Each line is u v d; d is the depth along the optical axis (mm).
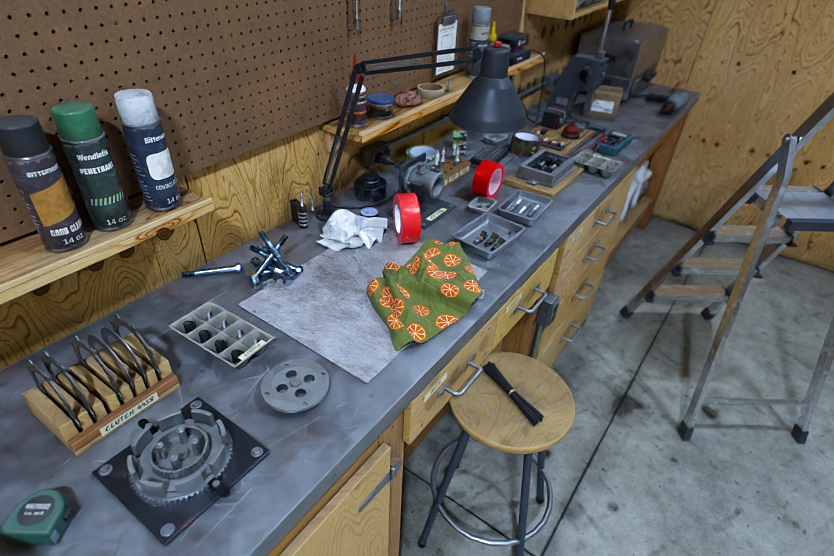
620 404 2174
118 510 792
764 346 2480
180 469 803
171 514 781
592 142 2030
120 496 800
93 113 867
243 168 1285
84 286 1075
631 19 2694
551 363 2112
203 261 1294
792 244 2020
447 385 1161
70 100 905
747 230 2034
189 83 1064
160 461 831
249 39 1138
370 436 935
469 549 1662
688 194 3237
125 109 911
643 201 3128
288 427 919
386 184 1588
